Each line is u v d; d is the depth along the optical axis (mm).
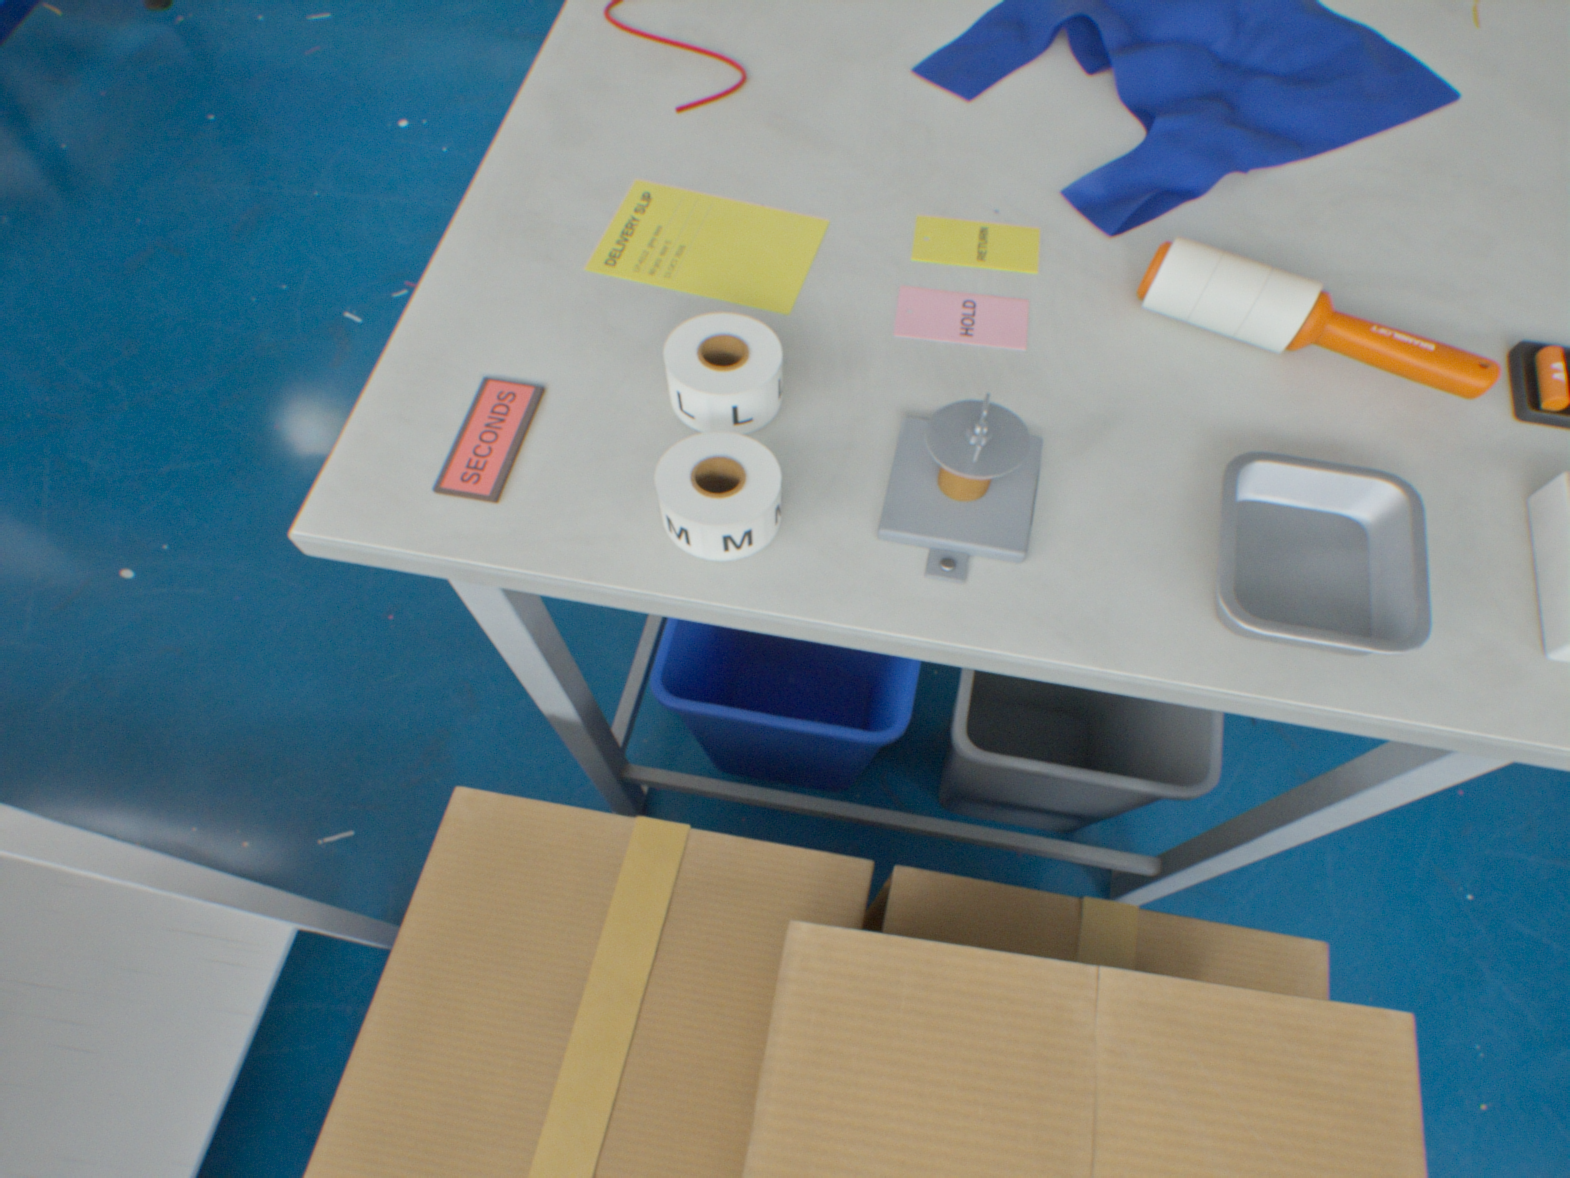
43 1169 915
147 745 1329
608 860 771
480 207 631
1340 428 579
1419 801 1356
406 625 1417
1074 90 700
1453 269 637
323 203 1764
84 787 1302
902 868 776
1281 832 854
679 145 662
